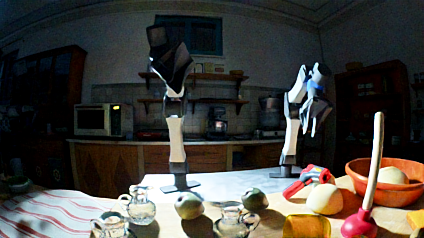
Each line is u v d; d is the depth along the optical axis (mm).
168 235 321
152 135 1623
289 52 2505
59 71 1690
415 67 948
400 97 1229
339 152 2105
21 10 1127
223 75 2083
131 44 2064
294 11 2402
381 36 1370
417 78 945
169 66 395
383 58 1422
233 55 2331
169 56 410
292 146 839
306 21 2589
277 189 740
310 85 559
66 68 1639
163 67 401
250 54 2378
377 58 1523
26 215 170
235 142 1673
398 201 255
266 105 1986
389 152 1386
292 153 850
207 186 805
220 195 702
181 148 719
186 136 1951
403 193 239
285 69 2489
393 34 1165
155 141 1553
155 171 1586
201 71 2118
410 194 223
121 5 2000
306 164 2311
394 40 1177
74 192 388
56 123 1838
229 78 2206
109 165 1490
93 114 1501
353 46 1916
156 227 347
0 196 181
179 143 706
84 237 220
